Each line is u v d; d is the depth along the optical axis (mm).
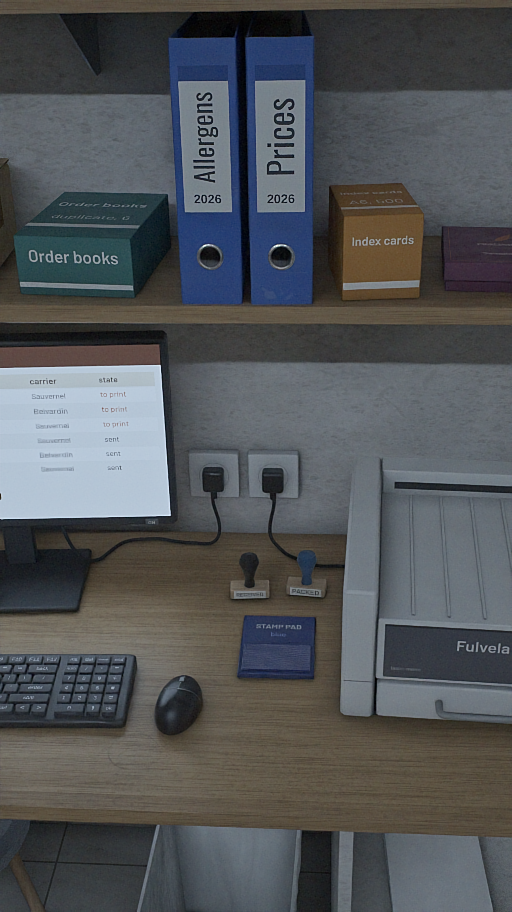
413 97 1501
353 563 1393
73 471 1640
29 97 1535
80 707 1446
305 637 1592
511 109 1501
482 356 1681
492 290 1372
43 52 1504
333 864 1796
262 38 1200
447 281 1374
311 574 1746
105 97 1528
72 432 1608
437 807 1306
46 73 1518
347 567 1390
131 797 1329
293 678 1516
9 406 1586
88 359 1551
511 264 1349
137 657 1568
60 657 1536
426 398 1722
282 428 1765
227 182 1280
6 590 1702
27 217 1621
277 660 1537
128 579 1743
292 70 1214
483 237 1448
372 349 1687
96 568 1773
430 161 1542
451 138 1525
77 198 1513
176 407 1759
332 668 1538
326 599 1685
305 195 1282
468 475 1597
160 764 1378
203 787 1342
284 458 1771
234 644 1590
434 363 1692
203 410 1758
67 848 2187
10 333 1562
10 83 1528
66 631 1626
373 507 1515
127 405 1587
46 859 2164
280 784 1344
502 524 1543
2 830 1606
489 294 1367
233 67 1217
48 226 1393
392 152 1539
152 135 1550
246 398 1743
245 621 1629
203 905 1998
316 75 1496
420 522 1553
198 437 1783
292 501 1831
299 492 1822
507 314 1329
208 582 1731
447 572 1437
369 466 1620
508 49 1463
